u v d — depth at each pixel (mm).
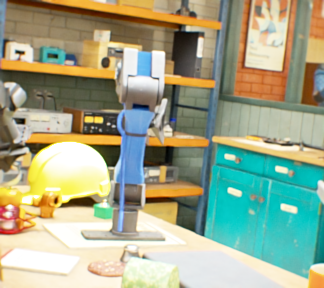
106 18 4392
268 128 4511
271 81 5369
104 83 4456
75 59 4098
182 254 1438
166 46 4711
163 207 4382
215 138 4136
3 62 3496
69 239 1519
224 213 4081
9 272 1261
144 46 4599
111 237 1537
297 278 1417
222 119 4896
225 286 1247
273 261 3738
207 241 1658
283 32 5361
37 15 4106
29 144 4200
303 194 3563
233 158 4043
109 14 4347
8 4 3986
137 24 4543
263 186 3806
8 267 1280
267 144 3992
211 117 4393
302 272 3556
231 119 4814
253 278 1316
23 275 1252
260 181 3827
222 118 4896
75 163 1878
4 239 1485
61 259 1349
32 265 1290
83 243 1497
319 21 5603
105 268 1313
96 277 1285
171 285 1128
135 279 1119
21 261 1309
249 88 5238
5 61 3501
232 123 4805
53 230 1585
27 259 1326
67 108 4007
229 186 4049
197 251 1476
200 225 4472
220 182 4117
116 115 3984
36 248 1440
